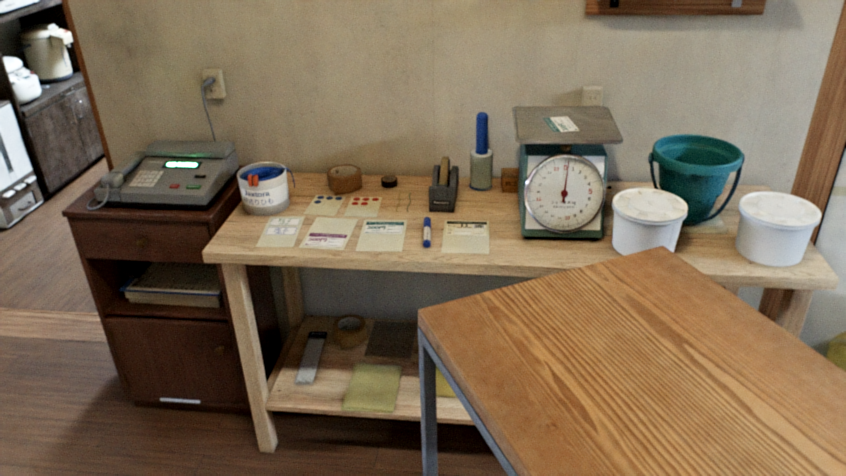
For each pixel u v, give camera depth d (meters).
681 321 1.054
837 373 0.942
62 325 2.731
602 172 1.659
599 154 1.653
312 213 1.889
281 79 2.002
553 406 0.901
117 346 2.152
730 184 1.993
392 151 2.074
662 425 0.866
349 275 2.328
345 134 2.065
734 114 1.888
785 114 1.871
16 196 3.501
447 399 2.014
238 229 1.820
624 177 2.023
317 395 2.044
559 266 1.616
